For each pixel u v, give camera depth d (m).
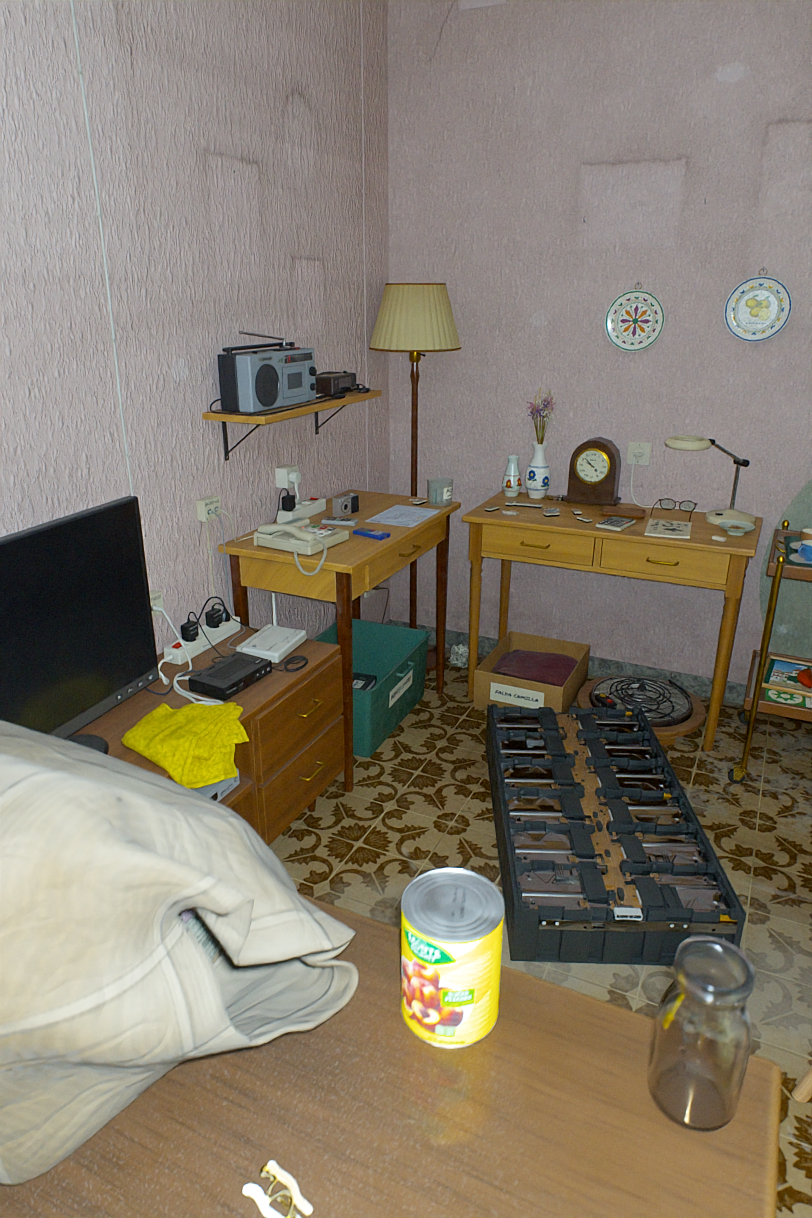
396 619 3.588
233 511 2.440
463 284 2.973
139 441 2.041
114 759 0.794
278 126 2.342
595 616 3.173
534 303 2.885
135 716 1.881
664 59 2.480
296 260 2.528
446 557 2.891
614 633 3.162
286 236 2.461
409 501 2.851
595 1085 0.571
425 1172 0.515
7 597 1.472
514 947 1.848
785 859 2.198
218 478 2.350
